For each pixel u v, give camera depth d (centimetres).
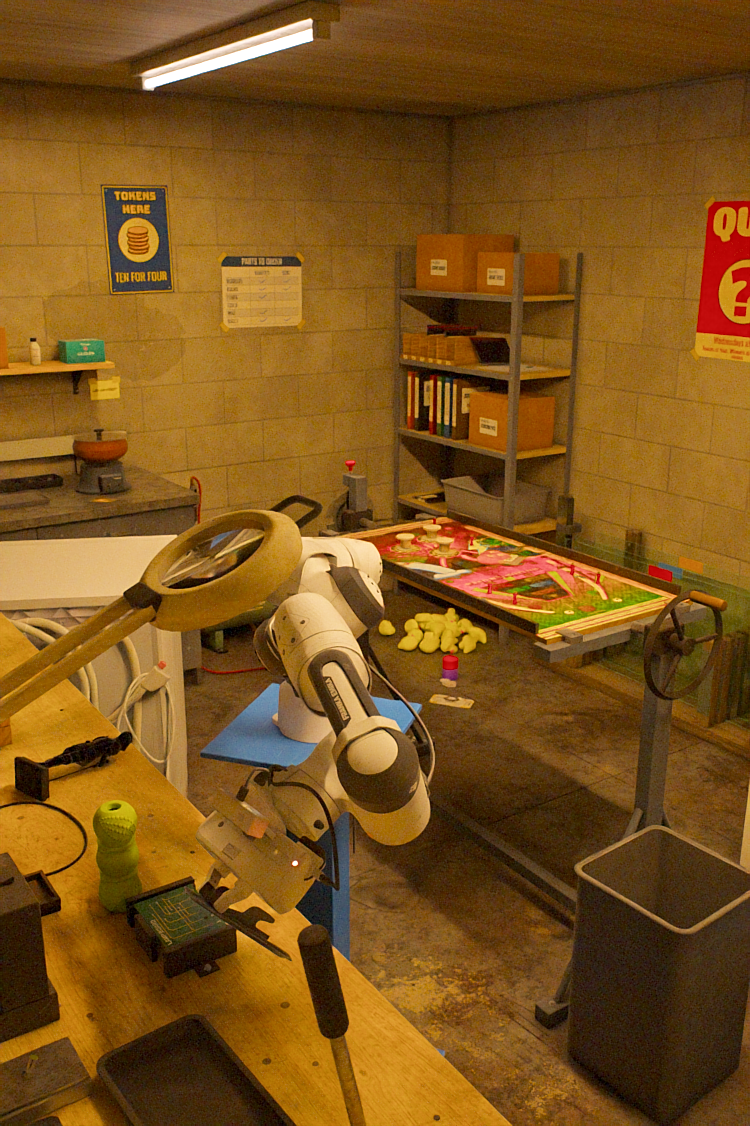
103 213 441.2
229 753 196.3
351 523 347.7
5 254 423.5
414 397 535.5
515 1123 229.1
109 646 103.1
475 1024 258.0
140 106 439.2
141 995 137.1
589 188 459.3
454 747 399.5
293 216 491.2
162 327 468.4
